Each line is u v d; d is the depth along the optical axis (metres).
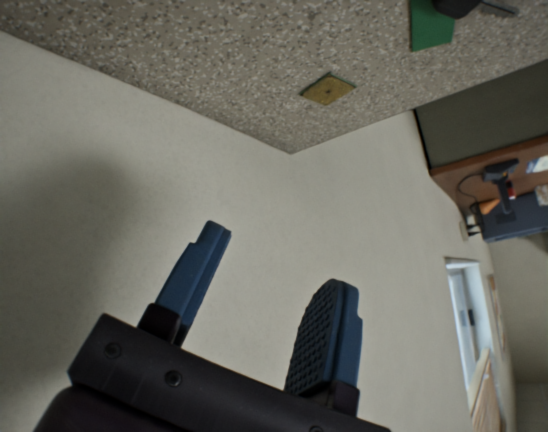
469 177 1.337
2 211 0.168
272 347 0.320
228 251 0.304
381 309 0.564
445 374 0.854
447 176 1.288
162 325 0.105
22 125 0.185
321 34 0.225
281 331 0.337
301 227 0.413
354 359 0.122
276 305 0.340
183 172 0.282
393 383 0.543
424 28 0.223
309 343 0.142
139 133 0.255
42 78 0.200
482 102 1.182
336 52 0.246
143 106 0.263
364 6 0.203
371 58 0.256
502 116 1.139
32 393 0.159
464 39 0.239
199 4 0.188
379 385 0.496
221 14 0.198
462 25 0.224
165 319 0.107
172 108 0.288
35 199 0.184
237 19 0.204
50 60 0.206
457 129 1.230
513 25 0.227
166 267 0.248
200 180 0.296
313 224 0.438
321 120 0.347
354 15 0.210
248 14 0.201
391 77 0.283
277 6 0.197
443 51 0.252
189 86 0.265
